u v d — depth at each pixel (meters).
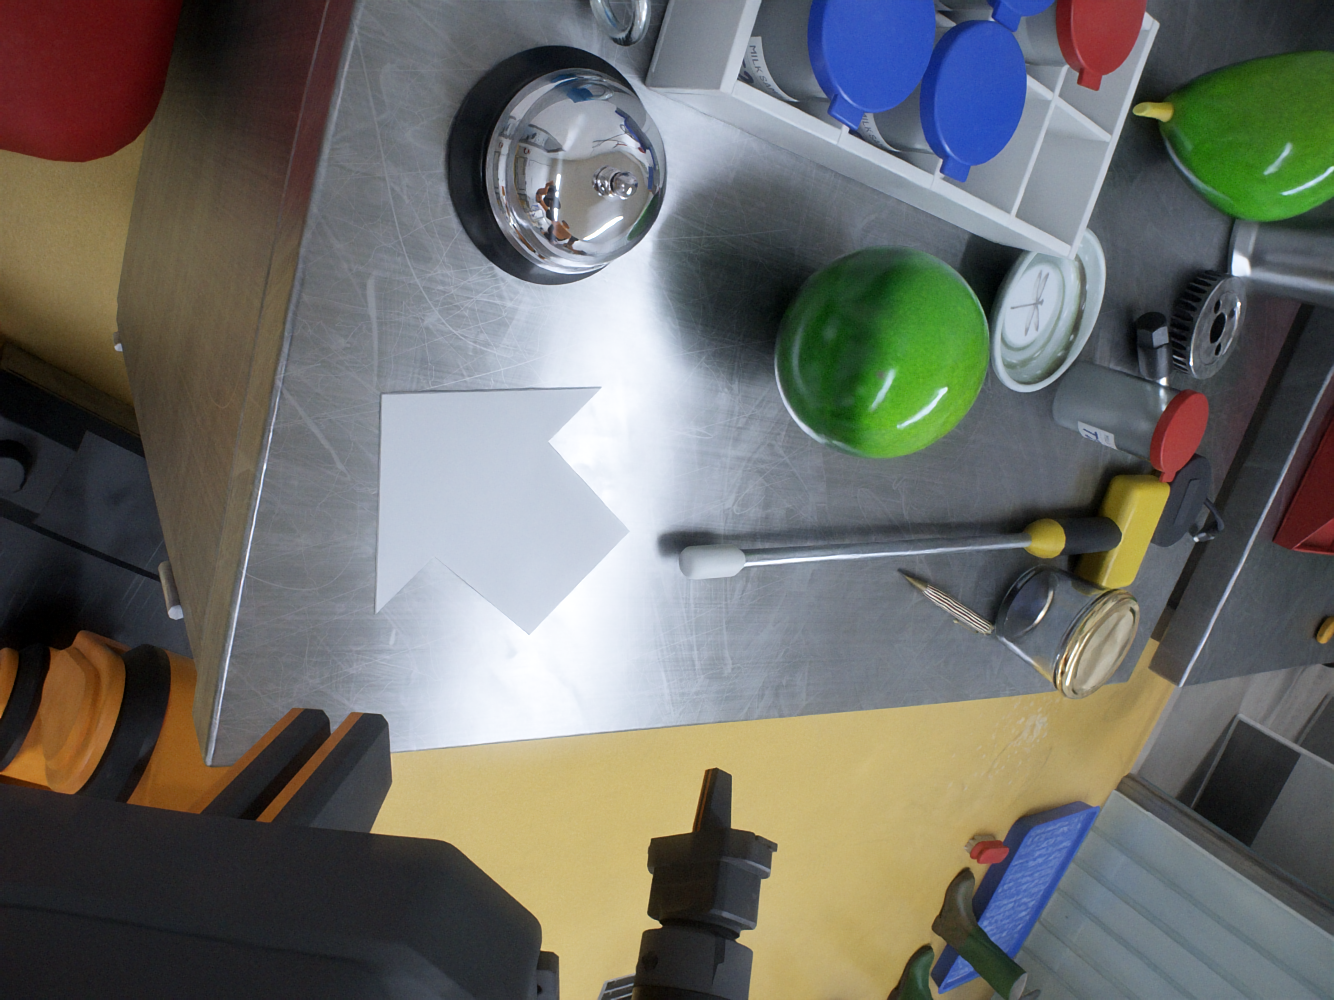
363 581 0.354
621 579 0.427
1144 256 0.553
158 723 0.623
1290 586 0.921
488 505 0.369
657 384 0.392
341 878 0.130
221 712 0.345
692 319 0.388
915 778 2.564
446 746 0.411
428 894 0.128
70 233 0.994
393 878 0.131
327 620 0.353
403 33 0.283
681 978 0.631
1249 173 0.464
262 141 0.362
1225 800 4.161
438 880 0.132
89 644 0.689
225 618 0.335
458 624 0.387
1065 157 0.432
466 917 0.131
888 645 0.570
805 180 0.390
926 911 3.007
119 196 1.007
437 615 0.379
